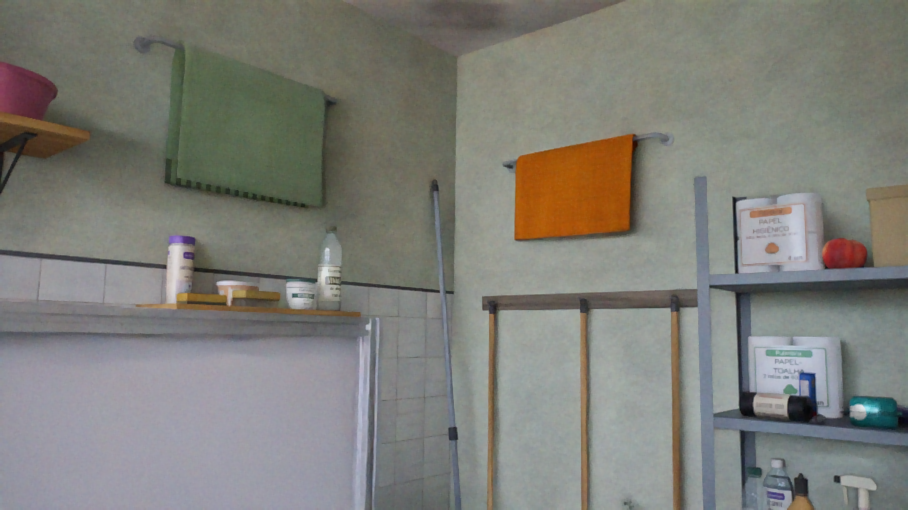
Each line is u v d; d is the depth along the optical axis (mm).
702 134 2156
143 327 1040
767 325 1974
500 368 2576
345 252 2346
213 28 2016
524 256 2555
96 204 1732
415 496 2527
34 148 1554
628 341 2250
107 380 1032
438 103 2769
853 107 1885
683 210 2172
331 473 1368
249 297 1830
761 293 1994
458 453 2667
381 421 2422
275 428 1268
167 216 1872
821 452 1853
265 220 2110
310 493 1323
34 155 1616
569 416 2365
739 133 2081
